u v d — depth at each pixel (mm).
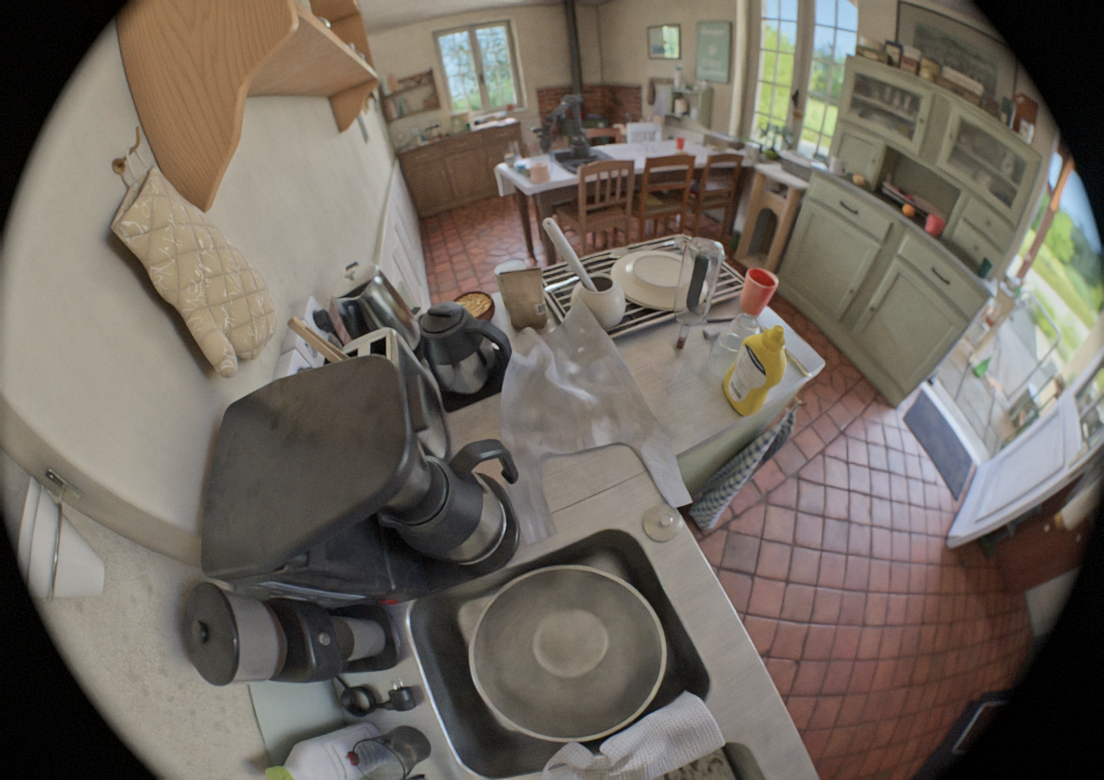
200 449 198
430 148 2895
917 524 852
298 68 319
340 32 618
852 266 1327
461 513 326
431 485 316
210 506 163
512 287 650
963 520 664
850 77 749
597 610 491
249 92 283
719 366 608
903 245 941
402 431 198
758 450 741
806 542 1011
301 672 186
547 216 1865
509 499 478
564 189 1774
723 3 1200
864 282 1292
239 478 180
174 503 142
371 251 1142
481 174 3365
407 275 1736
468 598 525
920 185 841
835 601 807
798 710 550
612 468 506
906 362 1133
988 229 439
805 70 1177
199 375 222
